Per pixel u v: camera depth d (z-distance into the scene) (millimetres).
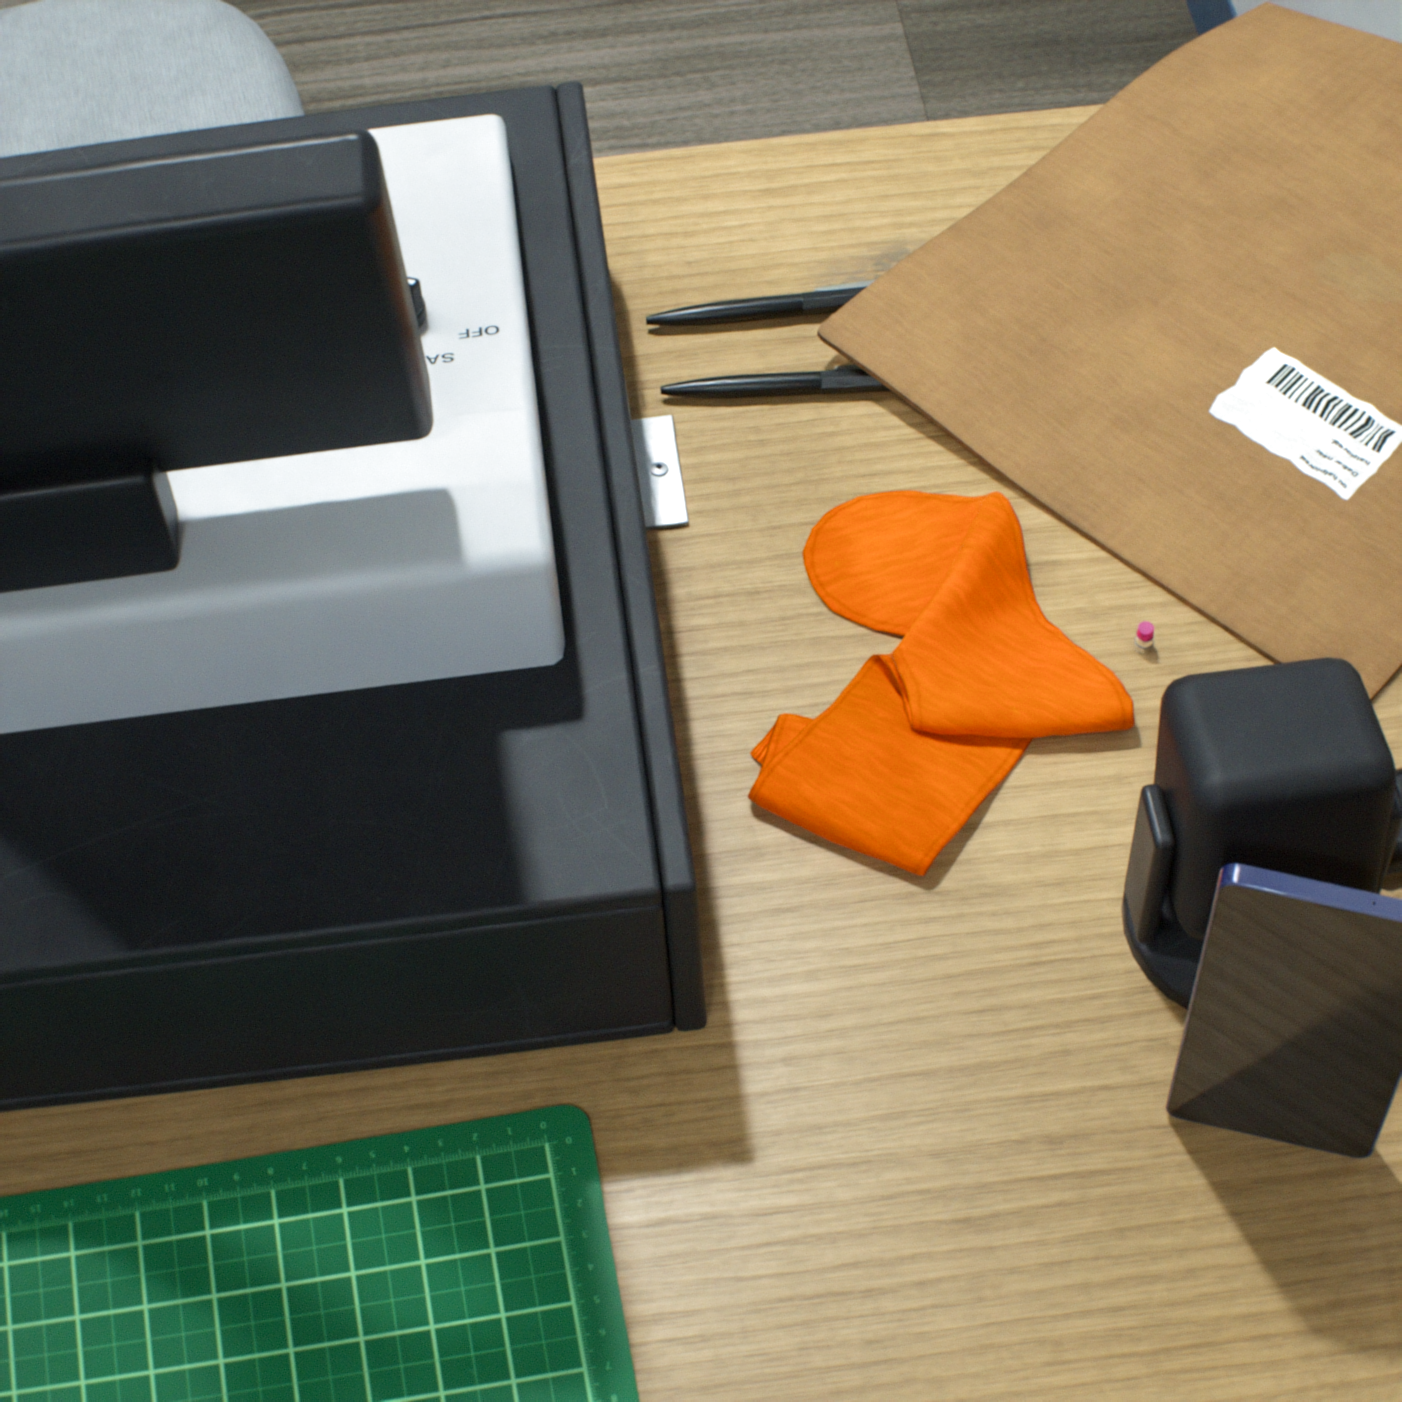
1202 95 1295
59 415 861
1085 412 1179
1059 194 1258
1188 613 1122
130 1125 1001
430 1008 974
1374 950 864
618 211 1264
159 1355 944
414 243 1056
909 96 2404
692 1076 1007
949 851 1060
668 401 1196
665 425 1184
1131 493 1154
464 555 940
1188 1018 930
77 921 929
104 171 756
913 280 1212
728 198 1267
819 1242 967
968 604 1104
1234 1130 985
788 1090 1002
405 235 1060
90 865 942
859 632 1121
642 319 1224
